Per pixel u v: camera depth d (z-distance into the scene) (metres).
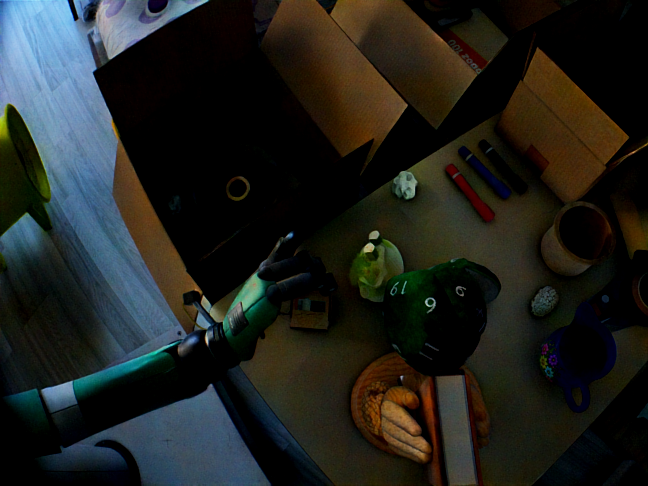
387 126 0.906
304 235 0.955
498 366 0.855
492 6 1.277
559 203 1.034
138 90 0.767
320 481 1.233
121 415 0.467
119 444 0.807
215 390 0.988
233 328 0.595
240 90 1.037
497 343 0.872
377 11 1.019
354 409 0.726
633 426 1.621
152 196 0.975
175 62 0.812
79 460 0.570
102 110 1.357
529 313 0.916
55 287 1.074
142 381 0.508
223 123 1.071
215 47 0.879
